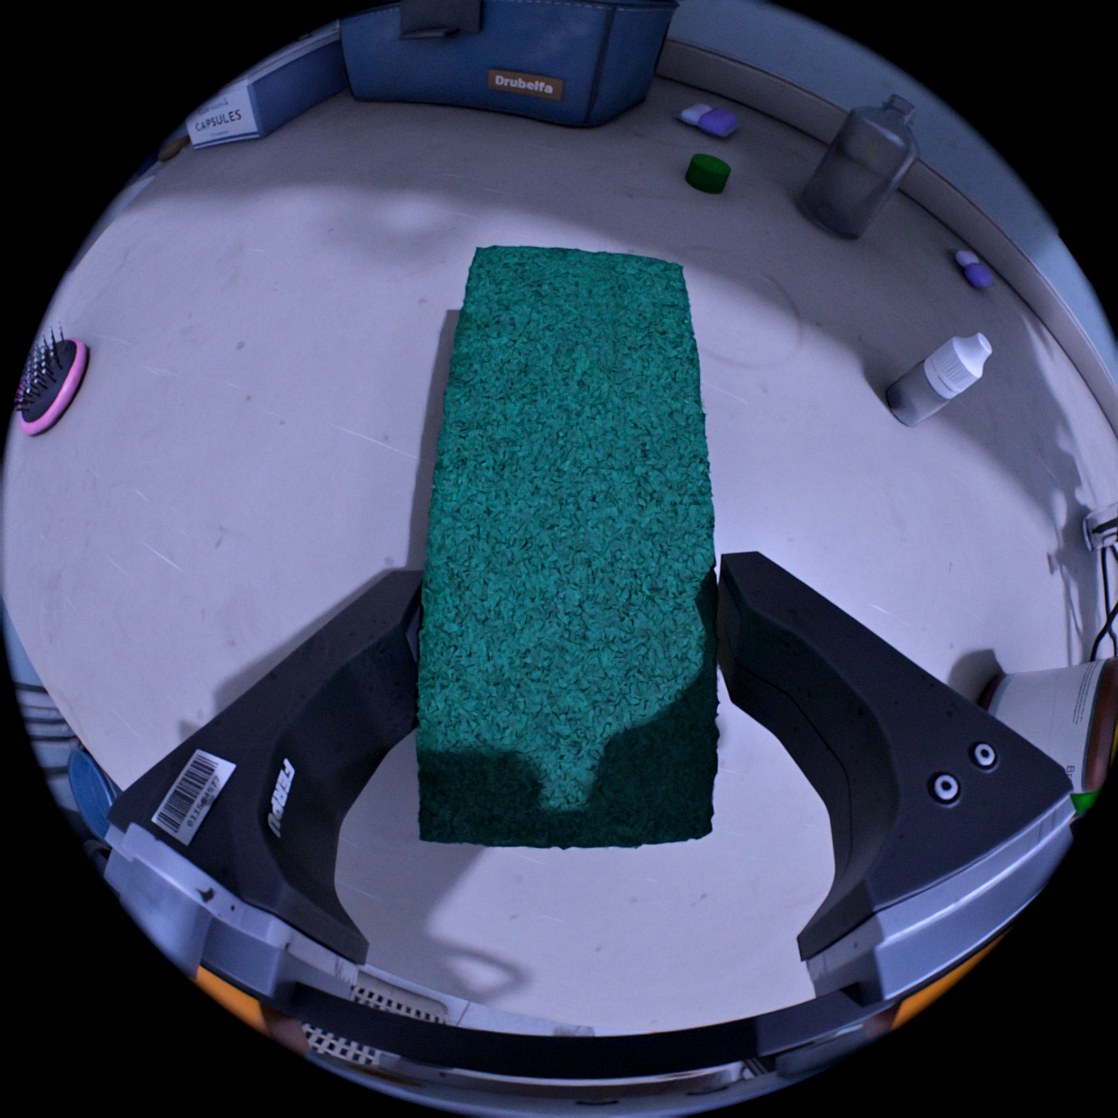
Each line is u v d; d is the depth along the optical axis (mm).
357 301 153
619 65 155
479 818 80
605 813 83
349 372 145
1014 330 227
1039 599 163
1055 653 158
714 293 172
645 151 200
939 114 146
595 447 101
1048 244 175
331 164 176
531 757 85
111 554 117
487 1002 100
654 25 134
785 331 172
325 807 65
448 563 92
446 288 158
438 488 95
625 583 95
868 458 162
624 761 87
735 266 179
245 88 124
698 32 190
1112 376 213
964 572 157
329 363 145
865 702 57
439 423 144
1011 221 194
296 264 155
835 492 156
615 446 102
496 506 96
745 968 110
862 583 149
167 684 111
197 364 139
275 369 142
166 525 124
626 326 111
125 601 114
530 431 101
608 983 106
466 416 100
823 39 140
